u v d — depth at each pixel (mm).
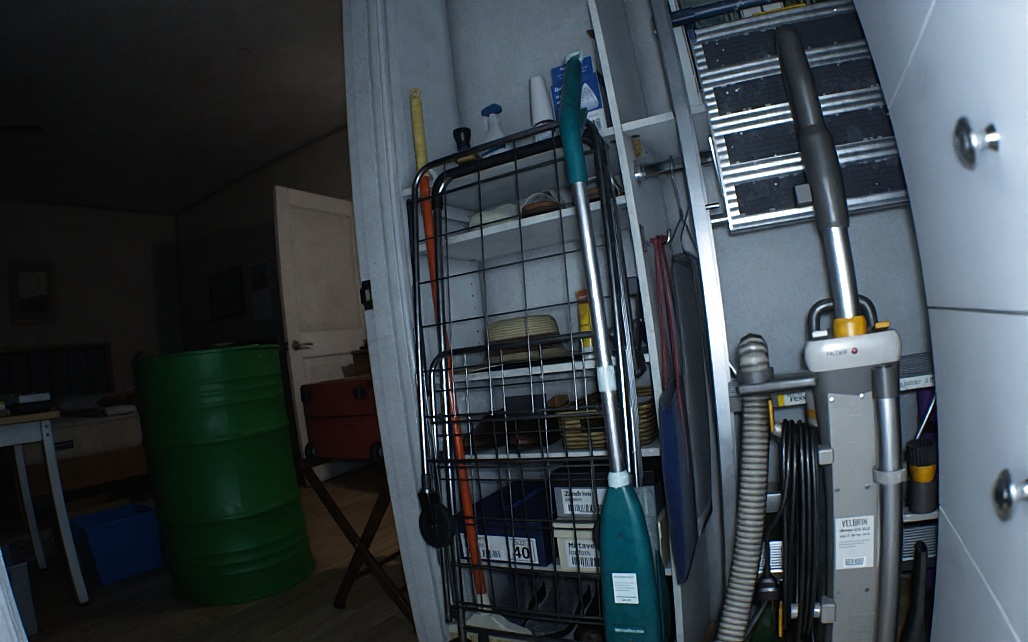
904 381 722
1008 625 270
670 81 867
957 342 419
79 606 1505
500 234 1196
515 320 1233
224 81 3240
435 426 1118
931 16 311
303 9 2687
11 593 473
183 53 2780
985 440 352
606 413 778
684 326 985
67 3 1974
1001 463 315
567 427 1125
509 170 1205
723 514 844
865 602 587
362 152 1295
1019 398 280
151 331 5341
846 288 606
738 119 834
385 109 1282
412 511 1250
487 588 1358
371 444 1475
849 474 605
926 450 553
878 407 561
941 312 463
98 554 1723
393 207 1271
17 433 1446
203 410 1681
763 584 624
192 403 1669
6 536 2264
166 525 1665
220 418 1708
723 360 844
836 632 603
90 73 2637
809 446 609
